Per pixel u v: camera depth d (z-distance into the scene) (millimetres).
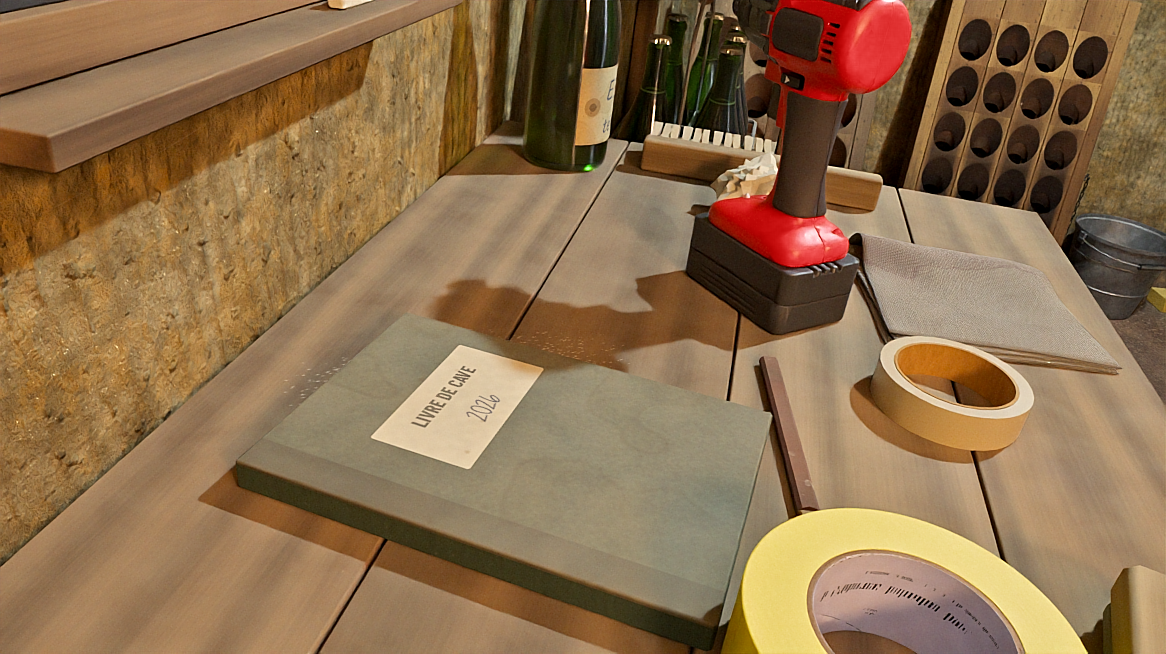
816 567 344
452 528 385
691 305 635
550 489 415
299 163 560
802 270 588
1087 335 646
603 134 855
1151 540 452
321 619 356
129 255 416
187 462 432
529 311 603
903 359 567
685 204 814
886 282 686
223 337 511
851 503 455
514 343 529
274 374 506
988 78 2432
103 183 389
